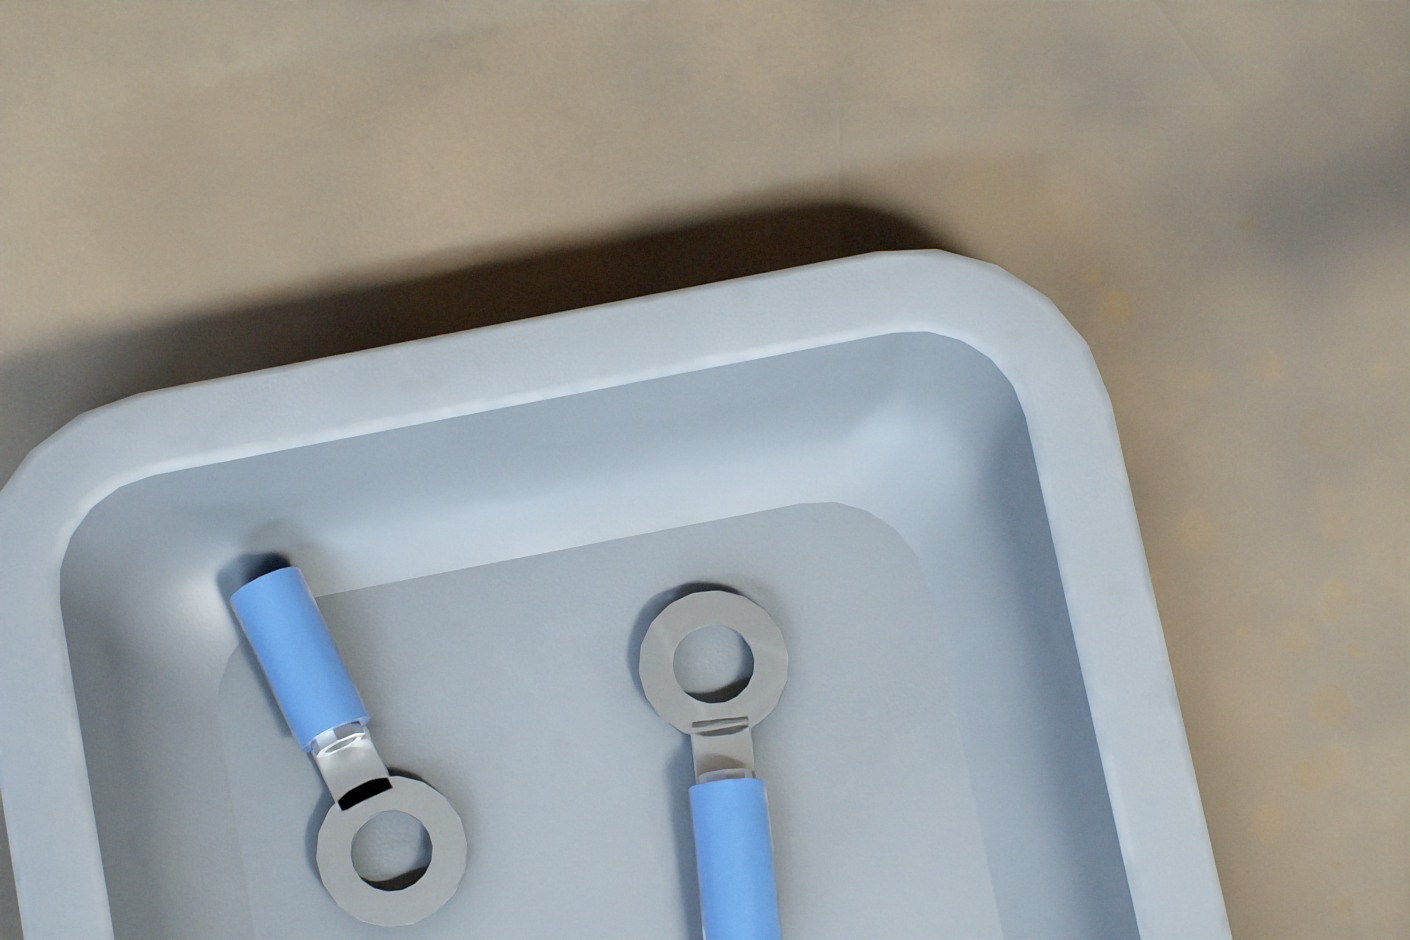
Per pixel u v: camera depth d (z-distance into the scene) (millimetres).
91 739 315
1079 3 342
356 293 338
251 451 317
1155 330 336
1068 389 316
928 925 322
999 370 318
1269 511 332
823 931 322
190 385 319
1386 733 327
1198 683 329
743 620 325
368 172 341
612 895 323
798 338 318
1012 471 321
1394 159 338
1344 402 334
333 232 339
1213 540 331
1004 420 321
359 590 329
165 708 326
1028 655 322
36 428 336
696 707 324
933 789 324
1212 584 331
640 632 328
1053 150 339
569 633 328
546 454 326
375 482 325
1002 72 341
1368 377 334
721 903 316
